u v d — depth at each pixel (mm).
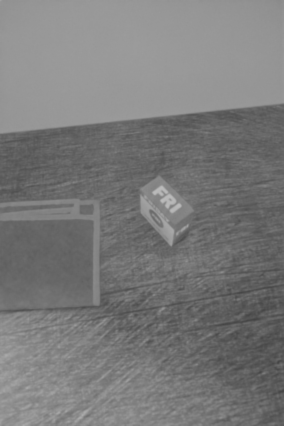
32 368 438
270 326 457
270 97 596
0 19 430
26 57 477
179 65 519
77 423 413
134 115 591
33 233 503
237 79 554
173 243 497
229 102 593
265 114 602
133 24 457
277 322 459
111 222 520
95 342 450
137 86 541
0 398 424
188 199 535
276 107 608
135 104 571
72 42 467
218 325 458
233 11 459
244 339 450
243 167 558
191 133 586
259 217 522
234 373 434
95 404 421
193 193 539
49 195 539
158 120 598
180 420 413
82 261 487
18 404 421
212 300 471
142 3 435
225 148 573
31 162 564
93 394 425
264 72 549
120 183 547
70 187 545
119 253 500
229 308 467
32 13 429
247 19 471
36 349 447
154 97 564
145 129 590
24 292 467
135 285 480
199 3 444
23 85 514
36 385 430
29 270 480
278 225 516
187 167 559
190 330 455
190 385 429
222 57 516
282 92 589
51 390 427
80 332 455
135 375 434
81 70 505
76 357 443
